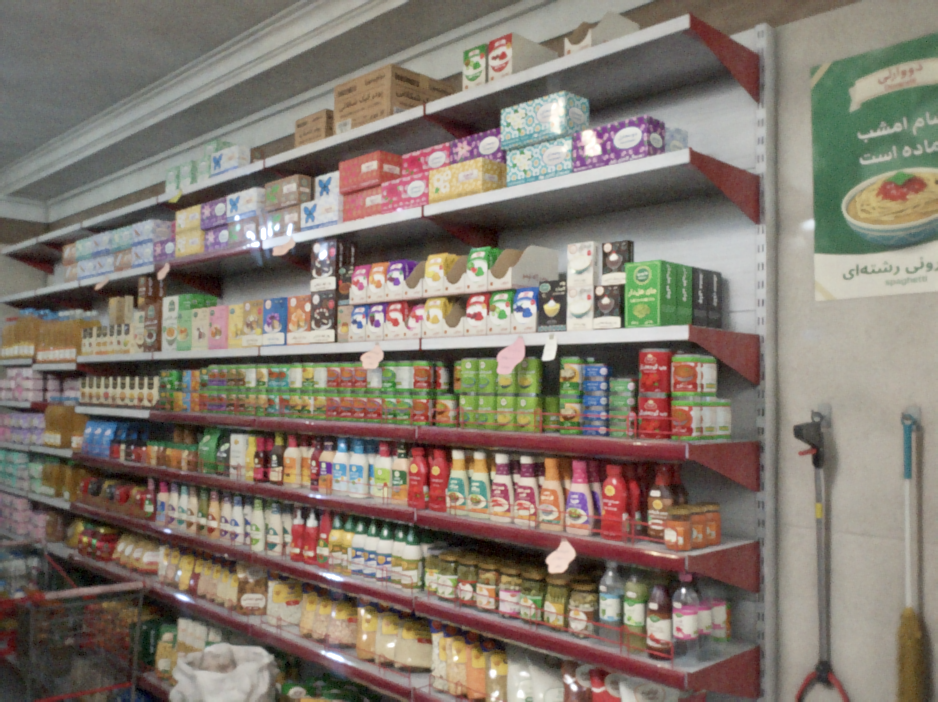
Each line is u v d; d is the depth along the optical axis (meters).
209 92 4.150
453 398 2.774
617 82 2.538
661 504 2.244
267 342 3.528
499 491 2.578
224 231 3.866
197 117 4.478
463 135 2.980
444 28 3.333
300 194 3.406
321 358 3.722
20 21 3.661
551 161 2.476
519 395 2.532
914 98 2.157
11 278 6.429
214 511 3.819
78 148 5.299
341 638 3.175
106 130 4.980
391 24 3.304
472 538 3.123
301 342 3.374
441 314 2.788
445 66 3.408
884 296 2.190
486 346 2.609
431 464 2.892
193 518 3.958
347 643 3.055
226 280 4.493
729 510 2.406
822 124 2.322
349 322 3.166
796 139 2.374
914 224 2.144
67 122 5.056
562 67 2.440
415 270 2.963
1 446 5.887
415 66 3.541
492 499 2.597
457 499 2.709
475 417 2.688
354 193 3.182
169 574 4.157
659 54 2.324
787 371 2.364
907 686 2.051
